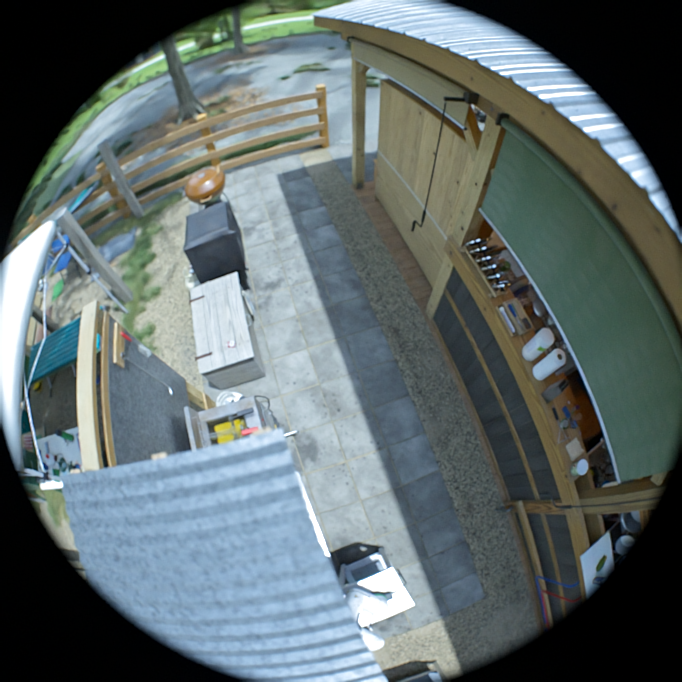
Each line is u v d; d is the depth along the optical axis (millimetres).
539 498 2069
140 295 3805
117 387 1372
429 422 3078
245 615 689
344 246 4030
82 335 1233
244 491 897
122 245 4245
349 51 9191
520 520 2280
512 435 2405
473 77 973
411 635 2076
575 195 1058
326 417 3125
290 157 4988
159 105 7663
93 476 840
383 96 2791
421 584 2360
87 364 1165
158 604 651
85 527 727
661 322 771
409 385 3249
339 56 8685
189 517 833
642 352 917
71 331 3082
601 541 1332
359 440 3023
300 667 601
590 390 1336
